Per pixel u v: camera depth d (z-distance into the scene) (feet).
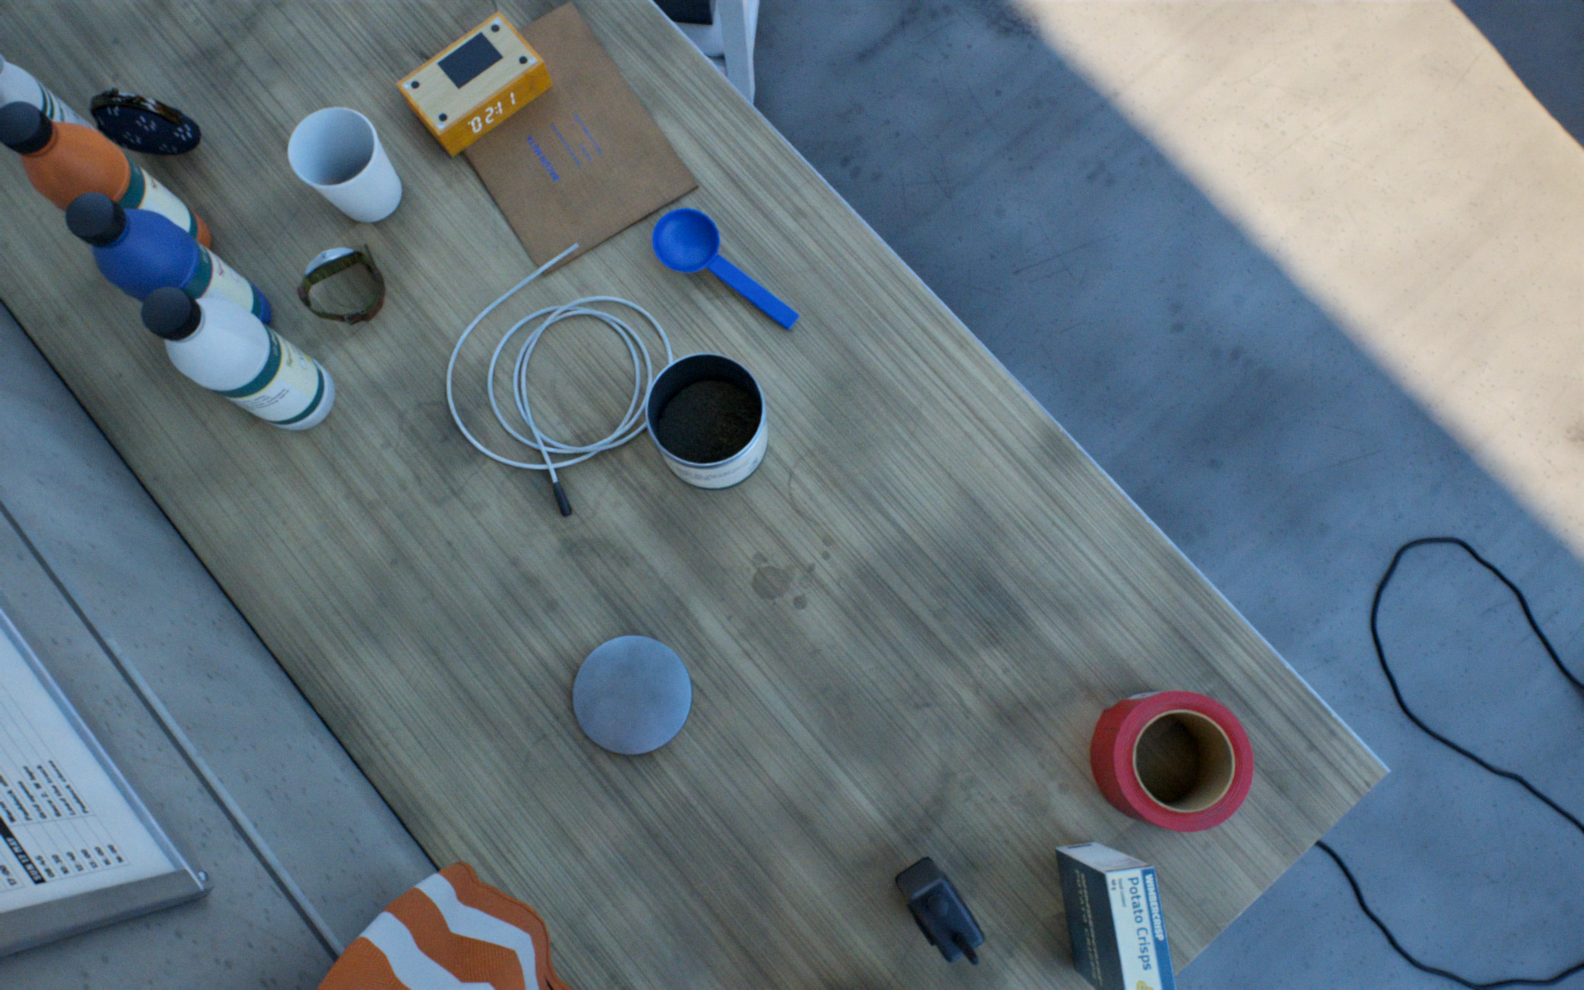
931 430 3.306
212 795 2.351
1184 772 3.104
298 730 2.968
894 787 3.103
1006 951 3.014
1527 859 5.733
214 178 3.489
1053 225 6.455
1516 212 6.449
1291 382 6.255
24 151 2.759
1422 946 5.653
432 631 3.200
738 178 3.473
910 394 3.329
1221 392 6.247
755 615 3.202
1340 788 3.091
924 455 3.291
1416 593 6.013
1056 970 3.003
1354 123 6.570
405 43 3.578
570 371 3.352
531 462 3.297
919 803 3.094
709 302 3.392
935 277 6.397
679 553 3.239
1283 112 6.587
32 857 1.673
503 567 3.235
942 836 3.075
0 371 3.018
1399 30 6.689
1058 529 3.244
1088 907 2.752
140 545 2.968
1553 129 6.551
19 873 1.623
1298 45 6.675
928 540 3.241
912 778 3.107
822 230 3.436
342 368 3.360
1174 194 6.488
